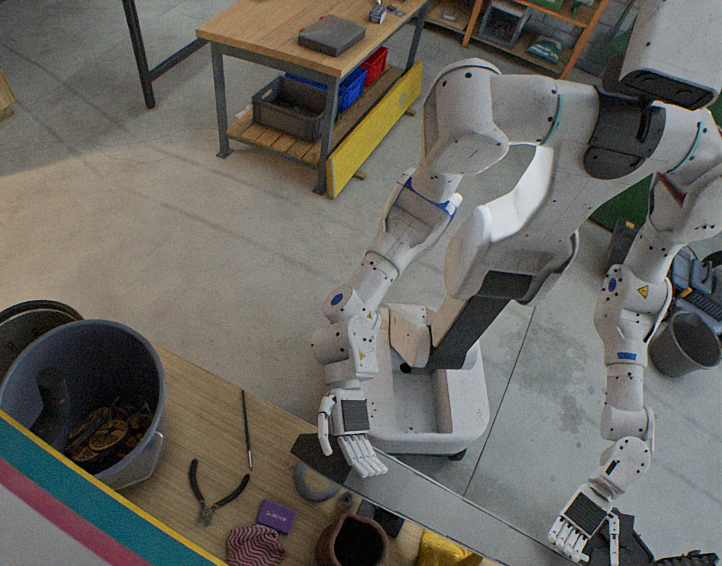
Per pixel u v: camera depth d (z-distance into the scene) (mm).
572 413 2073
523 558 862
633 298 821
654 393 2150
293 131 2318
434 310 1702
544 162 673
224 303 2158
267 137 2349
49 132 2572
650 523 1905
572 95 539
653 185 725
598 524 838
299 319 2150
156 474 996
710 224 658
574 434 2036
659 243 747
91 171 2444
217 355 2062
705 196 613
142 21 3117
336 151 2209
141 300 2142
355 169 2469
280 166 2511
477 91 571
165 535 346
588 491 860
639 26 454
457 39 3268
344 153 2262
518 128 575
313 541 967
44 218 2305
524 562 859
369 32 1847
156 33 3049
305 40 1723
